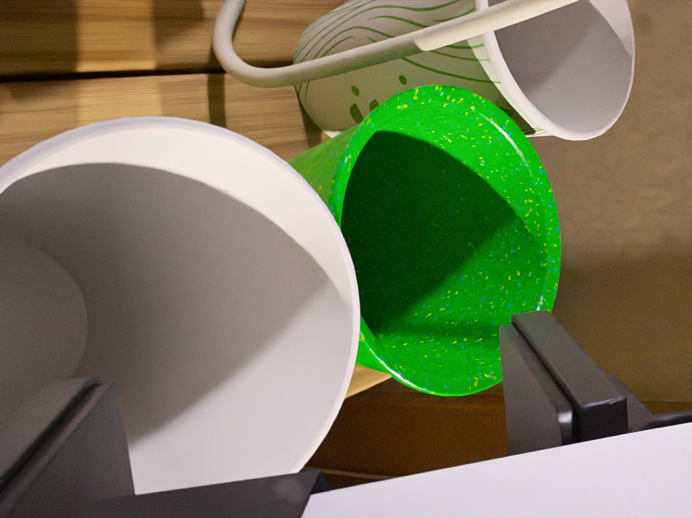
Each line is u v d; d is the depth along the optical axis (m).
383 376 0.322
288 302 0.194
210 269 0.205
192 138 0.162
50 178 0.172
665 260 0.391
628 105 0.387
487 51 0.234
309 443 0.172
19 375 0.218
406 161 0.260
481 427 0.454
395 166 0.263
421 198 0.271
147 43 0.261
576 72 0.304
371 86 0.276
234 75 0.258
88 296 0.231
